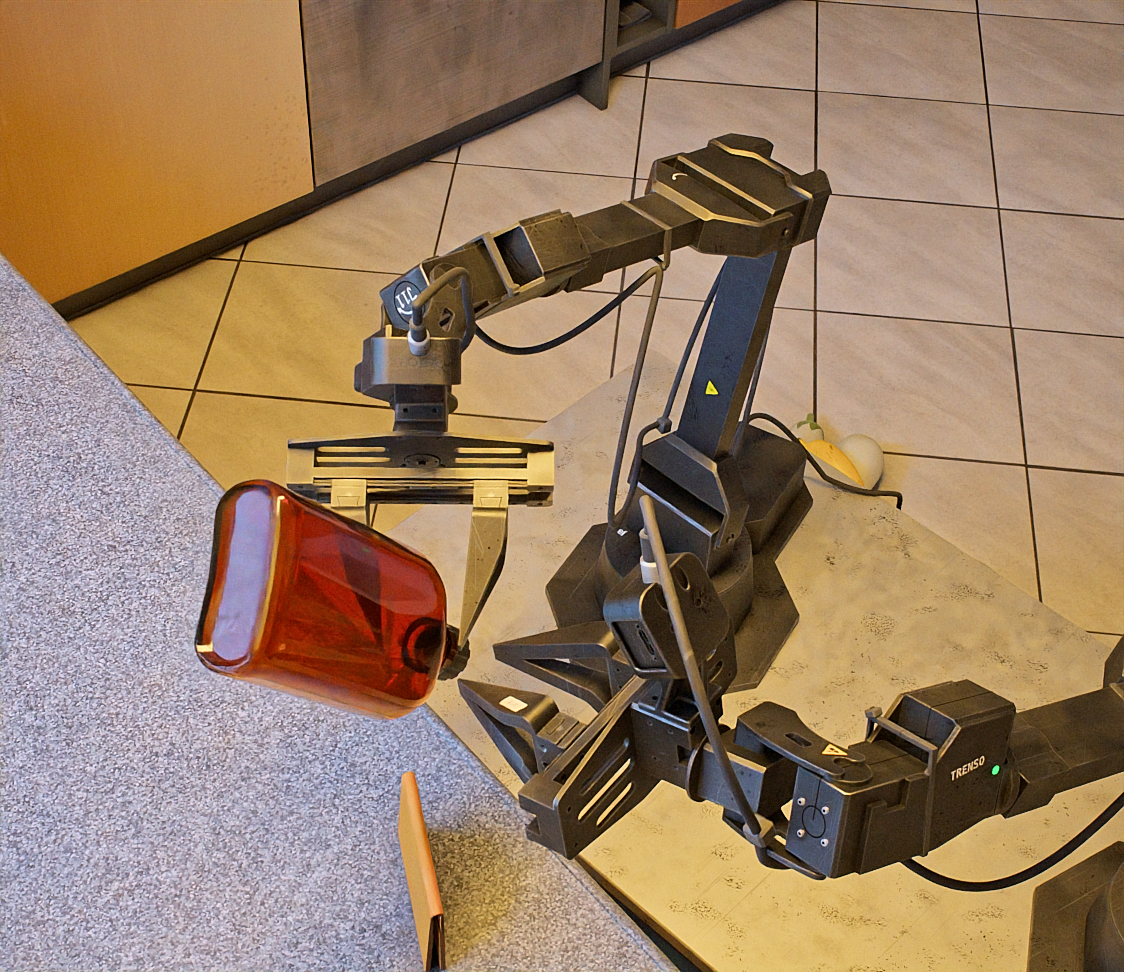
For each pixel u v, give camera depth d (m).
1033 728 0.934
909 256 3.026
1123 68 3.427
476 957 1.161
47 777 1.247
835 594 1.624
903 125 3.282
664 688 0.859
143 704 1.291
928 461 2.698
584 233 1.181
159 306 2.892
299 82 2.789
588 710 1.529
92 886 1.189
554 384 2.791
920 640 1.590
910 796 0.854
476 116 3.087
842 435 2.730
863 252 3.030
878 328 2.899
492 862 1.209
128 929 1.168
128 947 1.160
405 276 1.087
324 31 2.763
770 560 1.637
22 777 1.246
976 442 2.727
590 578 1.617
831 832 0.840
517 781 1.478
